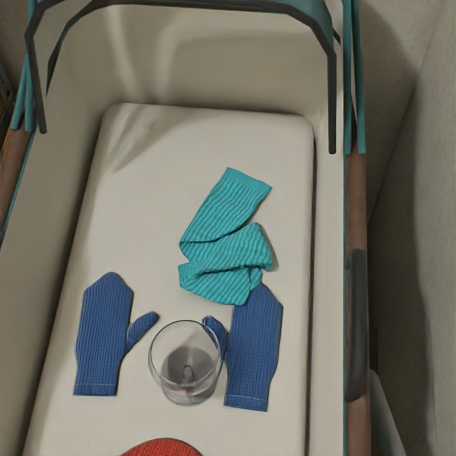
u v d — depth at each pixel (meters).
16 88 1.195
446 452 0.780
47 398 0.795
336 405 0.658
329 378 0.712
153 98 1.044
